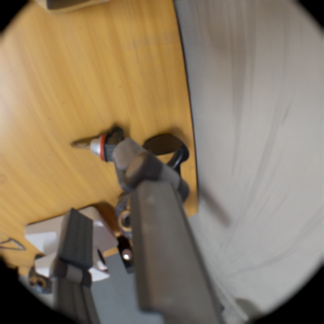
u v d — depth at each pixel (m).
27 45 0.101
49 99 0.143
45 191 0.196
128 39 0.147
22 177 0.167
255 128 0.155
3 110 0.119
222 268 0.545
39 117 0.146
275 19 0.076
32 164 0.167
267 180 0.166
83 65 0.142
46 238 0.197
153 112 0.209
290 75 0.092
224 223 0.341
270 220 0.181
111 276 1.185
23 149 0.153
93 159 0.207
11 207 0.177
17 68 0.108
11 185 0.163
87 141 0.190
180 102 0.218
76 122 0.171
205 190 0.369
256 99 0.137
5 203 0.168
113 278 1.170
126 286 1.108
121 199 0.247
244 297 0.421
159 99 0.203
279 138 0.130
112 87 0.169
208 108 0.221
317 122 0.086
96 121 0.182
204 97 0.217
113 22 0.130
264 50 0.102
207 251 0.667
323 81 0.068
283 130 0.122
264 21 0.086
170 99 0.209
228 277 0.518
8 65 0.100
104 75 0.158
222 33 0.131
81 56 0.136
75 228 0.071
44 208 0.209
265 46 0.099
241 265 0.337
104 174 0.228
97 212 0.243
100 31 0.130
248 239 0.258
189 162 0.295
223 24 0.123
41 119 0.149
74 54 0.132
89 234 0.074
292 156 0.121
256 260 0.251
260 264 0.240
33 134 0.151
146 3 0.130
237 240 0.307
